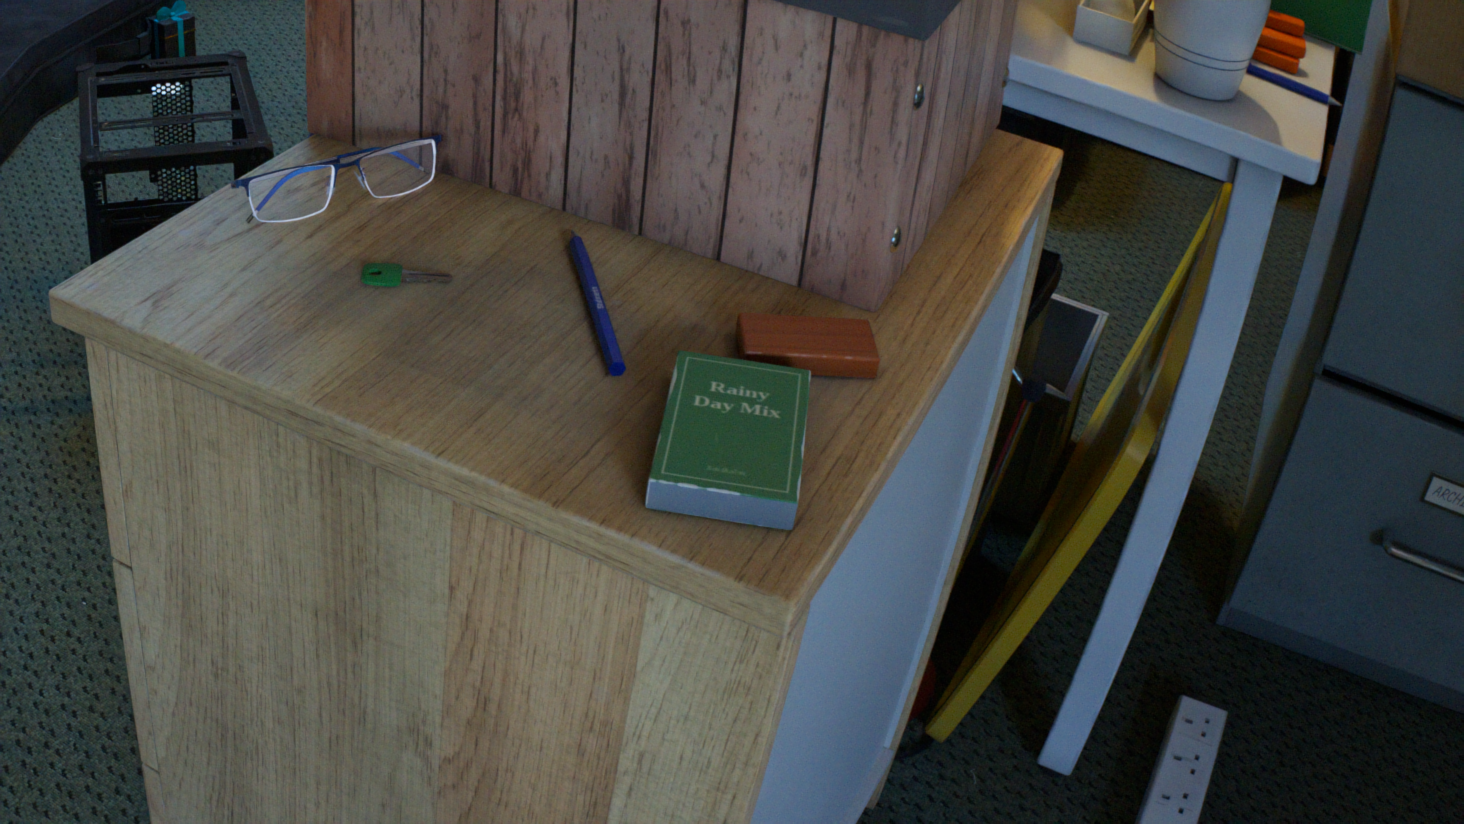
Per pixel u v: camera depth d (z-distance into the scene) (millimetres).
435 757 839
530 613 742
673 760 723
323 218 923
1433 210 1151
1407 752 1266
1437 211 1148
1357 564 1330
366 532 792
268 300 844
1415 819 1181
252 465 826
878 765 1274
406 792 871
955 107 873
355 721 870
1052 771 1334
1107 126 1085
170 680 977
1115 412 1477
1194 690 1413
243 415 813
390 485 765
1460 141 1106
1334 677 1391
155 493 894
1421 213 1161
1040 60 1065
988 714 1426
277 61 2910
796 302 834
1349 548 1332
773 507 660
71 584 1653
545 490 697
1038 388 1229
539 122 911
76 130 2660
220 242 900
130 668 1006
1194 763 1274
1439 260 1162
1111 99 1030
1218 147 981
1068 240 2291
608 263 874
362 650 837
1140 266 2215
